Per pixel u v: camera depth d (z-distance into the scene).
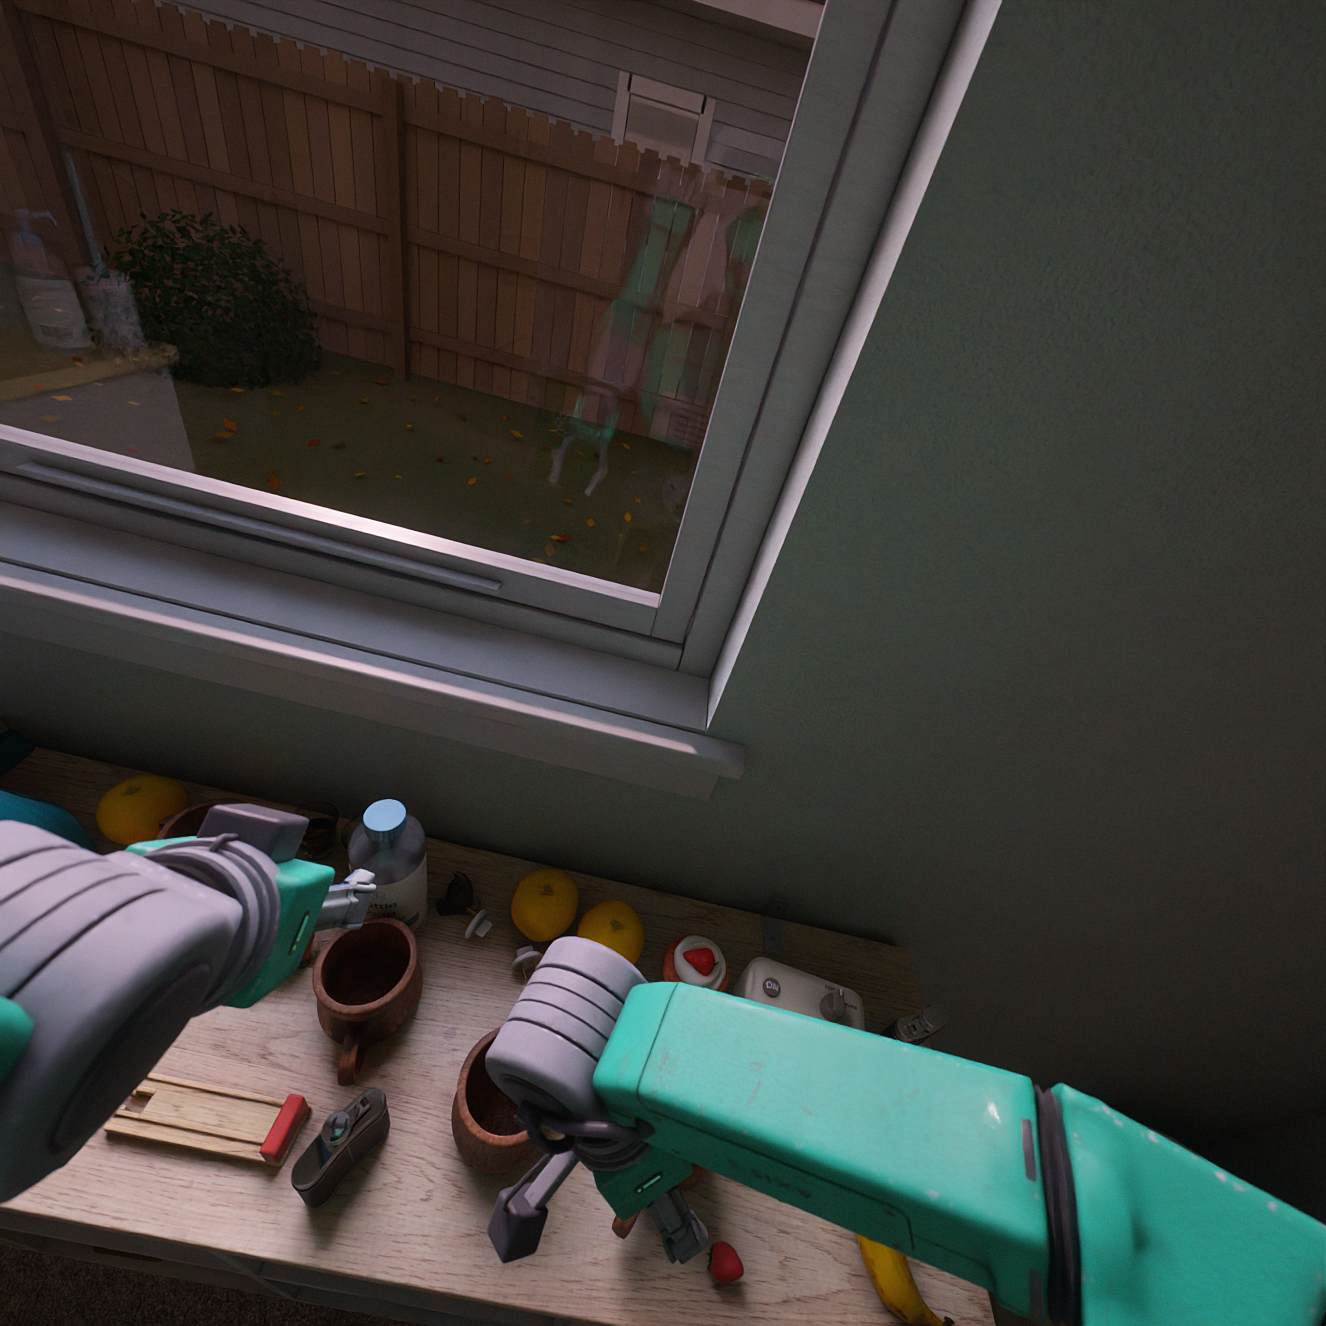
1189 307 0.345
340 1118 0.435
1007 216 0.330
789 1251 0.509
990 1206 0.202
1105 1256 0.188
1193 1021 0.829
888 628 0.499
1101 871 0.657
